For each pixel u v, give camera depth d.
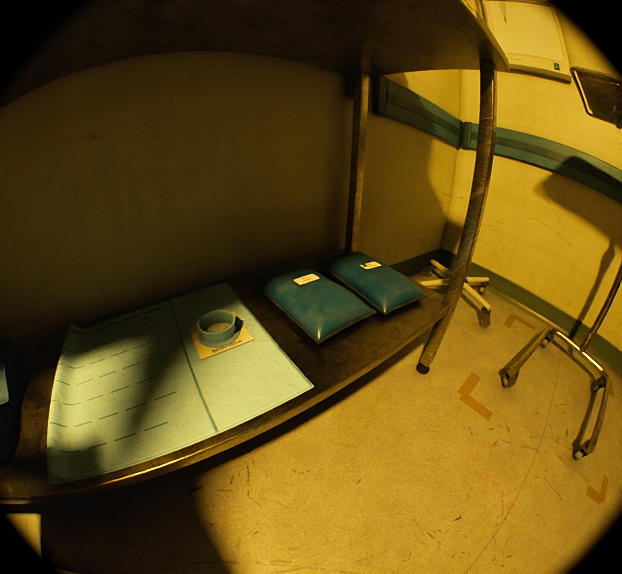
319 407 0.574
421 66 0.365
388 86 0.587
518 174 0.799
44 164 0.223
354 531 0.309
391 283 0.510
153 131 0.355
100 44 0.125
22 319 0.290
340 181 0.703
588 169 0.462
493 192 0.951
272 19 0.220
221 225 0.557
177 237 0.502
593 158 0.415
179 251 0.520
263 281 0.531
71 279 0.367
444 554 0.230
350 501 0.367
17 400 0.182
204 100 0.380
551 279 0.810
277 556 0.261
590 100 0.181
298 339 0.428
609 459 0.208
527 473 0.329
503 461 0.382
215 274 0.607
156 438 0.240
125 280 0.461
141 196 0.408
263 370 0.363
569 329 0.752
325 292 0.467
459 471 0.392
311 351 0.403
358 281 0.540
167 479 0.364
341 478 0.413
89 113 0.241
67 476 0.138
